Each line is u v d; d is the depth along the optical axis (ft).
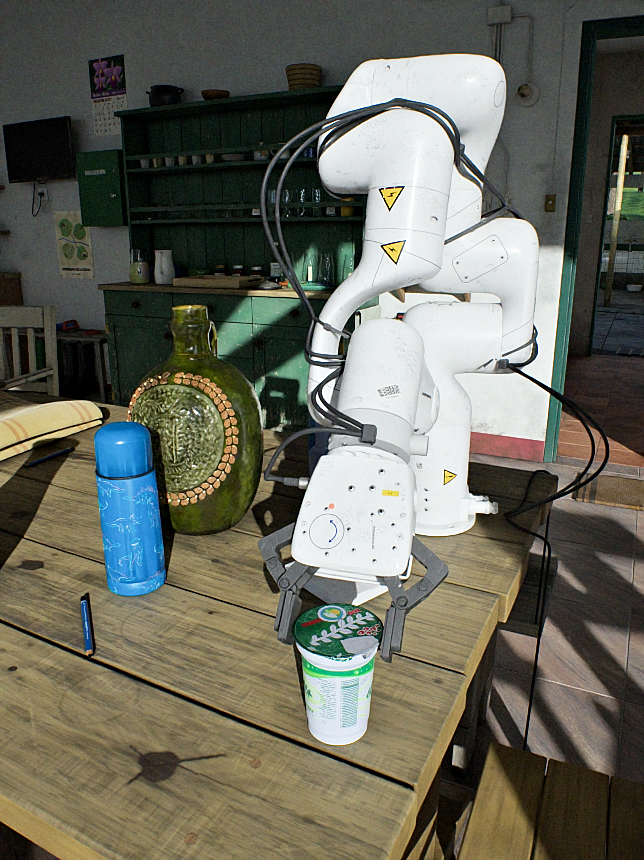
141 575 2.429
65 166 13.595
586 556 7.914
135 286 12.096
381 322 1.986
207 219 12.085
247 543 2.870
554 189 9.912
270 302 10.945
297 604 1.776
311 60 11.057
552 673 5.804
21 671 2.015
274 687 1.955
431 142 2.027
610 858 2.479
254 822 1.494
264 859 1.400
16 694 1.911
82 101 13.456
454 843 4.068
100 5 12.634
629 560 7.802
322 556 1.751
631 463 11.081
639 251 45.752
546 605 4.258
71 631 2.226
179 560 2.720
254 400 2.880
